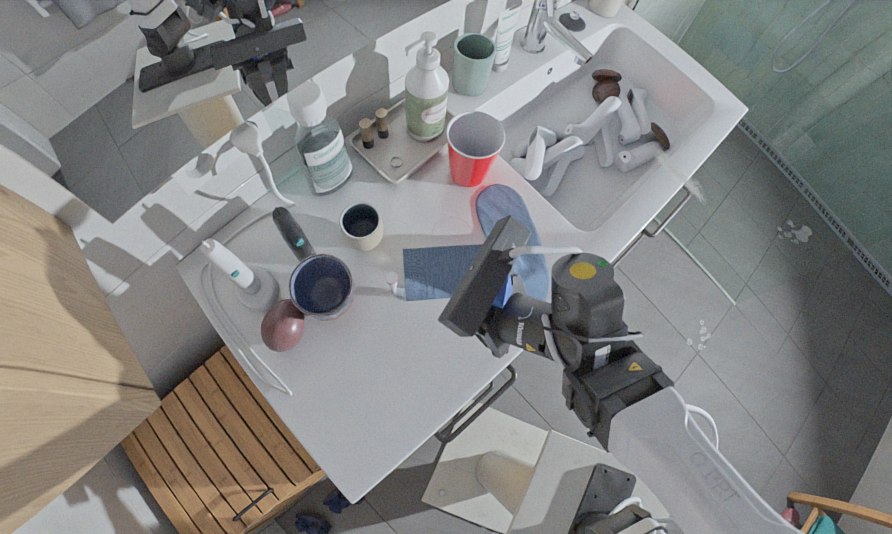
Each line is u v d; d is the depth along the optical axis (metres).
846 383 1.535
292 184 0.707
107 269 0.534
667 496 0.297
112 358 0.343
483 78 0.740
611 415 0.340
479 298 0.406
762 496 1.371
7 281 0.258
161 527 0.761
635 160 0.874
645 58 0.908
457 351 0.640
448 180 0.727
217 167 0.513
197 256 0.658
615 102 0.850
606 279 0.376
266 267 0.660
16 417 0.223
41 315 0.274
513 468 0.976
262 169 0.651
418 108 0.657
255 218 0.679
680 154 0.782
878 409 1.505
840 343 1.593
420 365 0.630
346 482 0.572
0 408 0.208
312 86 0.514
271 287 0.629
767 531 0.226
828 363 1.558
